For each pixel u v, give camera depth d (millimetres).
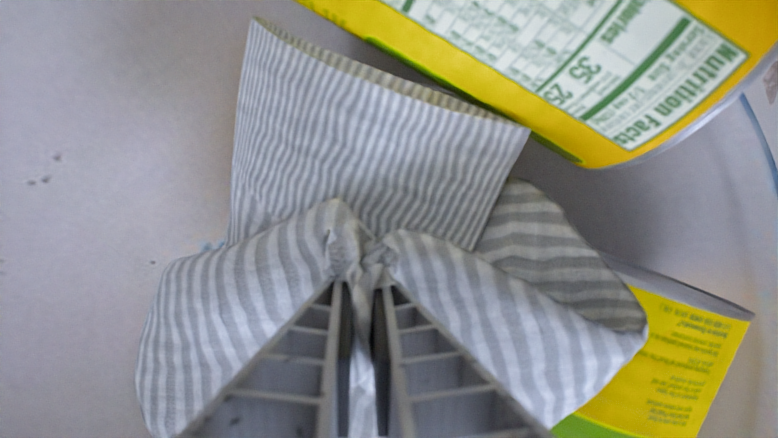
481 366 71
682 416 121
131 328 195
